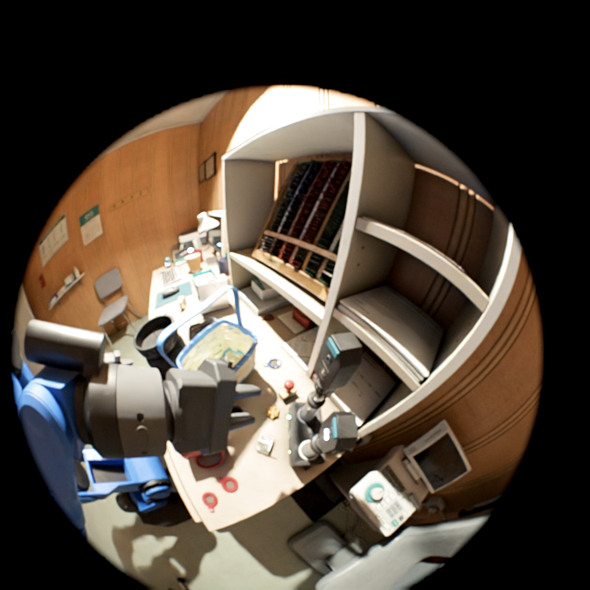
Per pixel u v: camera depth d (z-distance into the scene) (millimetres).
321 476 845
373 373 446
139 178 556
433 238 183
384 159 79
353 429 148
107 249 915
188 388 133
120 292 1390
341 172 206
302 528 629
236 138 346
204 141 513
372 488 313
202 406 147
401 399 238
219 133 356
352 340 167
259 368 482
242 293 692
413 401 196
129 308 1615
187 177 927
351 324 262
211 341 434
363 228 159
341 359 161
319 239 325
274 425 379
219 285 572
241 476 297
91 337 68
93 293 1078
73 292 799
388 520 235
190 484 268
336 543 494
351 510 685
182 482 267
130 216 864
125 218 834
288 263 408
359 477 474
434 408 330
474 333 87
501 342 105
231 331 448
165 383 143
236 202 439
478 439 167
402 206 170
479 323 78
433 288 245
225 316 626
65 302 739
